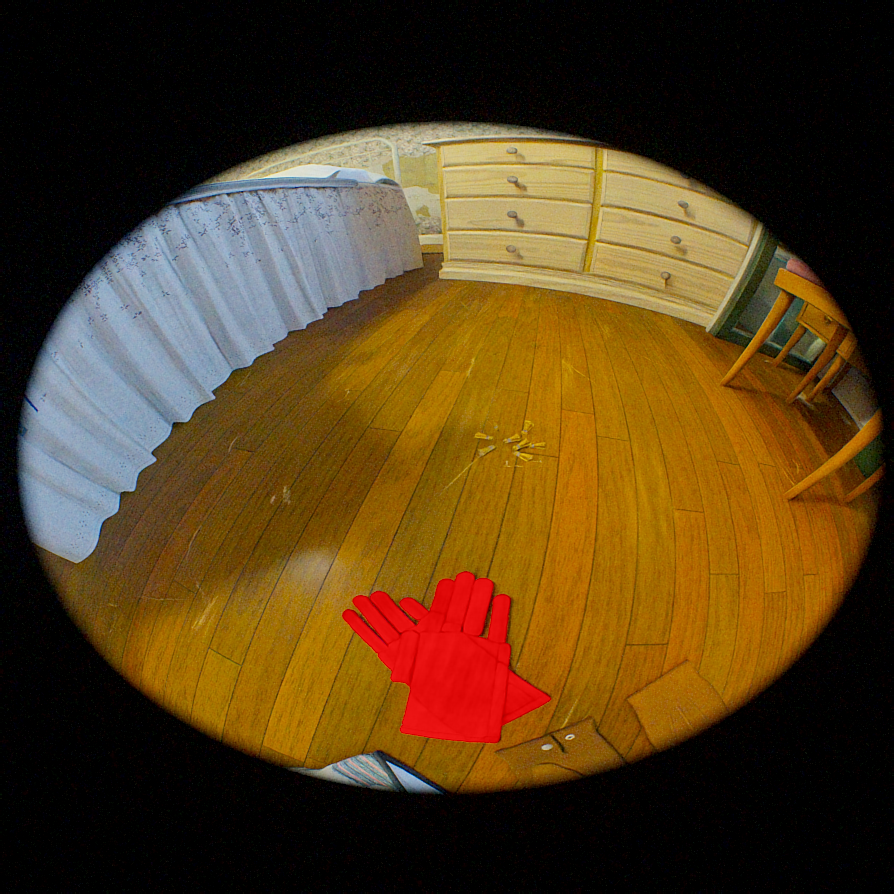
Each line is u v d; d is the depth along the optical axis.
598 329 0.721
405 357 0.617
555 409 0.486
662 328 0.767
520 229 0.804
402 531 0.350
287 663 0.230
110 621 0.213
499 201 0.705
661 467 0.396
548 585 0.296
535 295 0.930
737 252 0.492
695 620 0.238
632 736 0.141
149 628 0.226
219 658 0.220
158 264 0.287
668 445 0.425
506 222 0.790
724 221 0.404
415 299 0.912
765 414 0.479
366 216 0.817
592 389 0.524
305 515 0.367
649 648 0.226
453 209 0.789
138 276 0.273
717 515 0.332
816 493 0.325
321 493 0.390
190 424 0.516
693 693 0.159
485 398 0.510
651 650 0.224
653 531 0.329
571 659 0.232
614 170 0.415
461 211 0.790
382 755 0.144
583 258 0.832
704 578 0.273
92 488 0.313
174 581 0.287
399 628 0.262
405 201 0.964
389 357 0.621
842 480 0.331
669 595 0.267
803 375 0.648
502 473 0.403
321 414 0.501
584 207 0.621
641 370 0.576
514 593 0.293
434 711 0.189
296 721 0.173
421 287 1.031
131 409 0.385
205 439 0.479
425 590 0.299
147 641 0.210
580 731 0.156
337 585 0.303
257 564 0.317
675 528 0.327
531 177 0.561
